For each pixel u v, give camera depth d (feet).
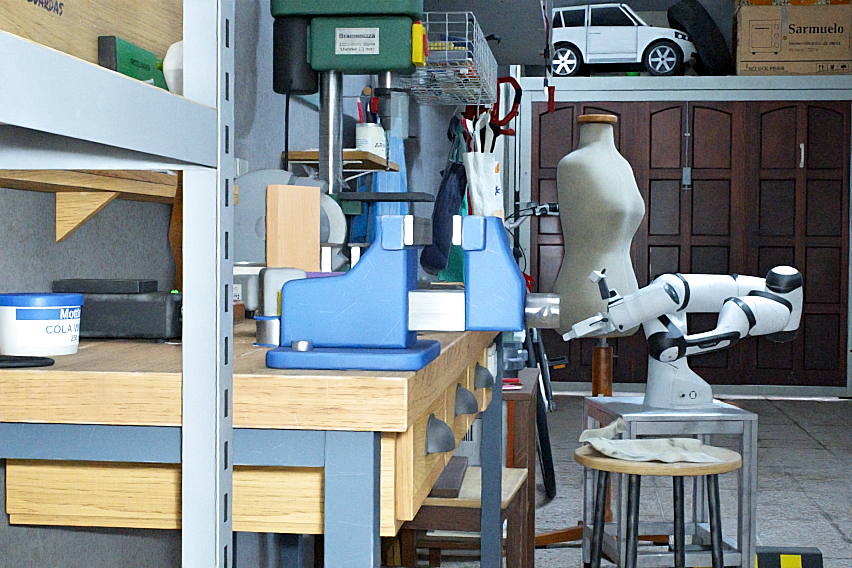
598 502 8.766
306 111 10.443
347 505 3.509
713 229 29.103
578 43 29.609
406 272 3.682
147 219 6.666
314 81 8.768
